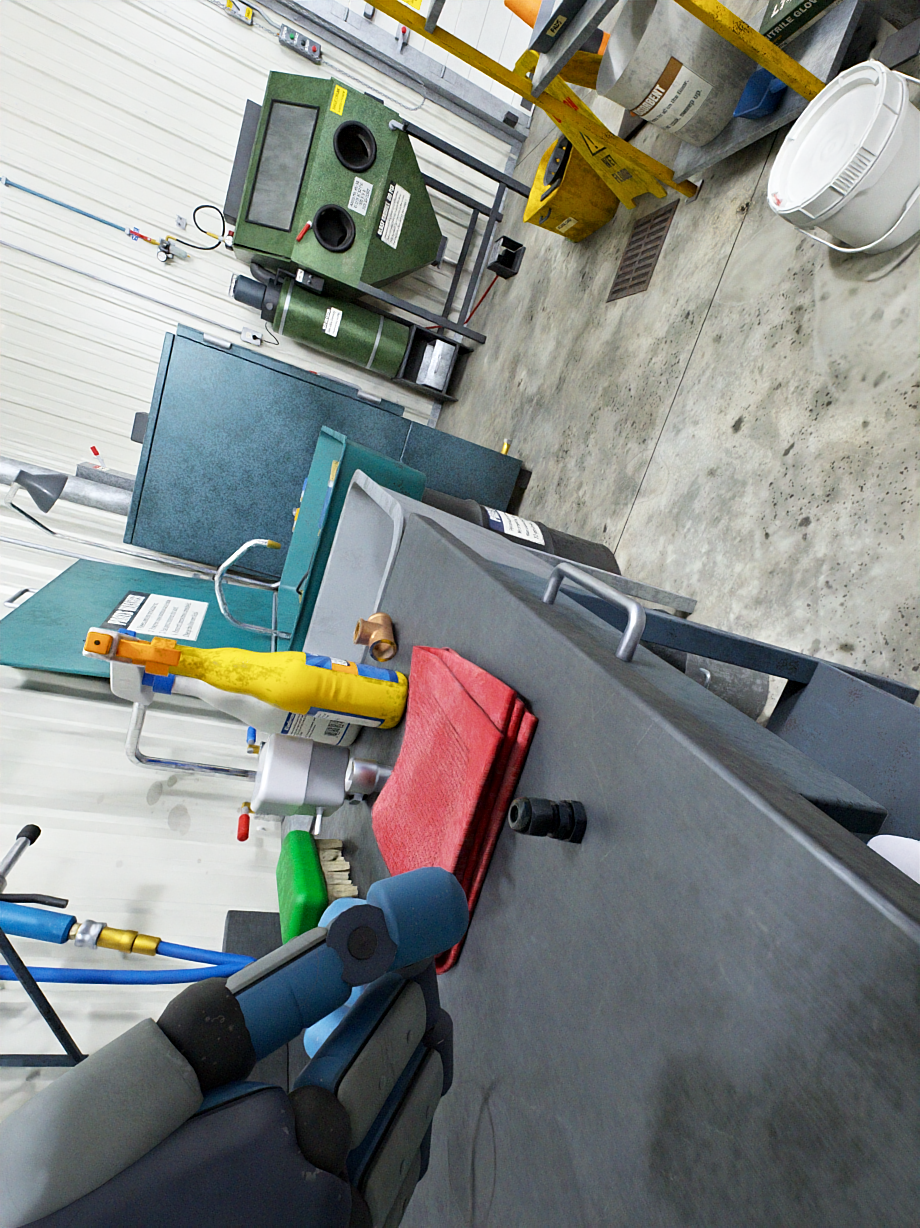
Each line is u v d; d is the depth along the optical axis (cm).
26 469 229.8
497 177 365.1
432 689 46.9
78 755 119.3
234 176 357.0
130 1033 10.5
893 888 17.3
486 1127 30.9
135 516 233.9
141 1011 76.6
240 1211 8.9
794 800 21.5
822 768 34.3
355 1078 10.9
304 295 376.6
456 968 37.7
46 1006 63.8
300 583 209.5
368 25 372.9
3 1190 8.5
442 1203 33.0
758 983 19.2
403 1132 11.9
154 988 80.0
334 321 383.4
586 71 212.5
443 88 389.9
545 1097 27.3
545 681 35.7
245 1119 9.8
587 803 29.4
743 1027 19.3
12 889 86.9
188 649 55.8
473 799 35.6
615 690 29.4
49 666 129.5
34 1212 8.4
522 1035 29.9
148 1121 9.4
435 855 39.3
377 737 66.2
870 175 114.7
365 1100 10.9
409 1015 12.6
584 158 247.2
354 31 368.4
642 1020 23.2
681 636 86.7
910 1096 14.9
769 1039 18.5
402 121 343.2
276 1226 9.0
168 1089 9.7
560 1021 27.5
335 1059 11.1
